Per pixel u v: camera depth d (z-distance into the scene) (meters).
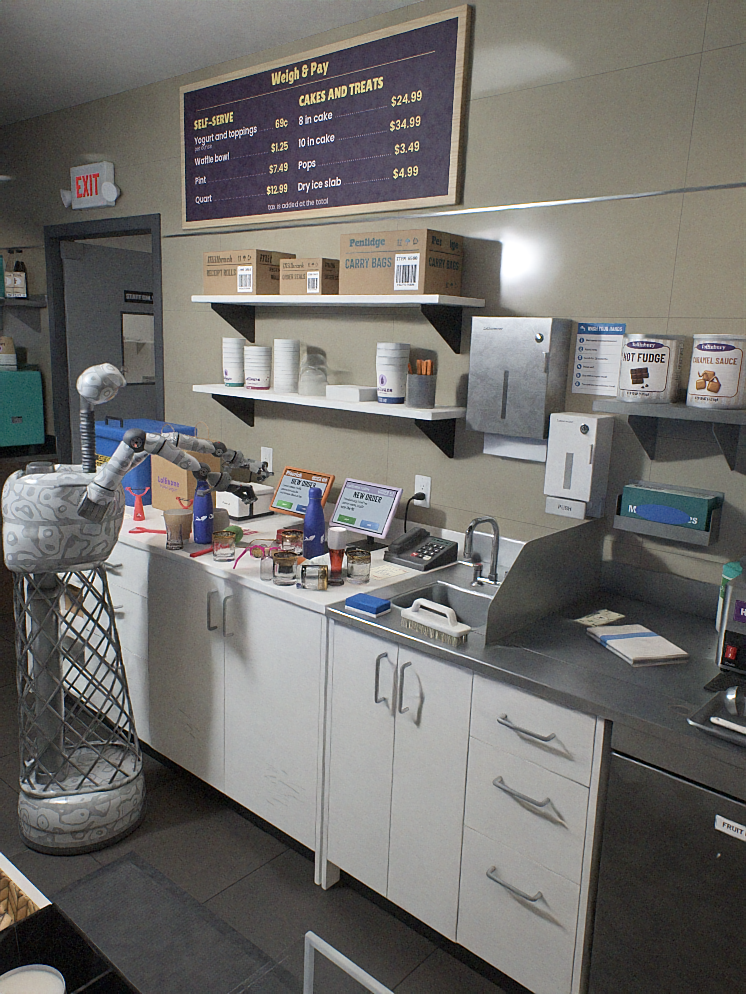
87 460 2.450
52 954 0.816
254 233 3.299
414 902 2.160
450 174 2.598
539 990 1.920
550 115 2.378
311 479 3.017
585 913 1.805
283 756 2.457
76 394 4.585
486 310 2.608
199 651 2.686
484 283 2.600
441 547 2.663
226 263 3.093
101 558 2.478
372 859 2.249
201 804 2.807
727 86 2.057
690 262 2.167
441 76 2.574
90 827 2.518
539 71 2.384
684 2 2.101
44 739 2.557
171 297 3.734
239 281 3.051
